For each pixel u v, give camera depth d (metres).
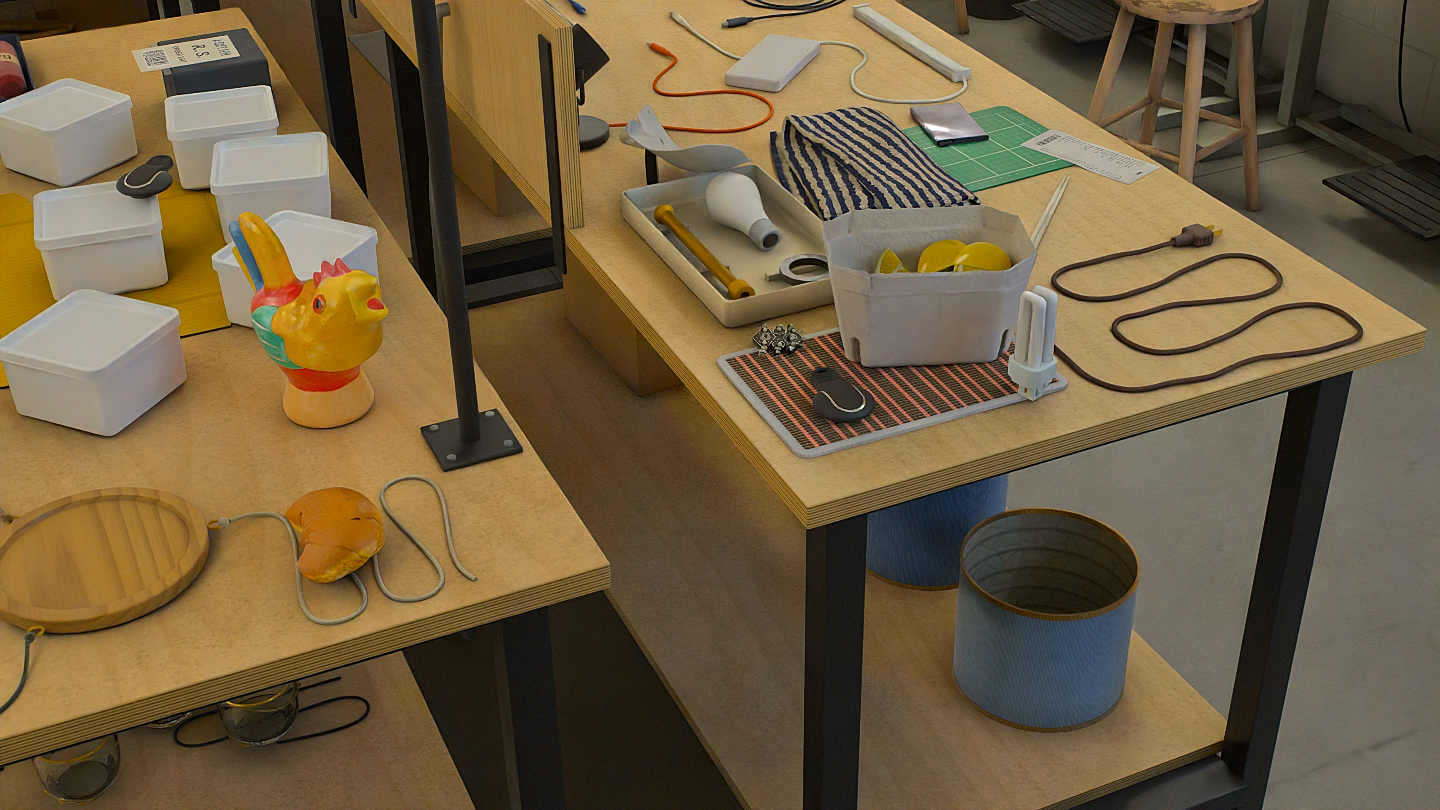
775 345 1.607
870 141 1.926
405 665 2.099
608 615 2.643
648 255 1.780
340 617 1.298
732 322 1.646
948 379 1.562
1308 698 2.465
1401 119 4.088
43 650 1.271
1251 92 3.615
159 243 1.706
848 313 1.546
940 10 4.846
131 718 1.231
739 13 2.376
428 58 1.302
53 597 1.304
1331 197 3.817
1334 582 2.684
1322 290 1.697
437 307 1.695
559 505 1.414
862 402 1.500
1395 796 2.303
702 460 2.459
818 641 1.565
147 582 1.317
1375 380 3.177
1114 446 3.009
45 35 2.963
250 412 1.540
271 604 1.312
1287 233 3.675
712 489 2.399
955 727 1.994
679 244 1.793
